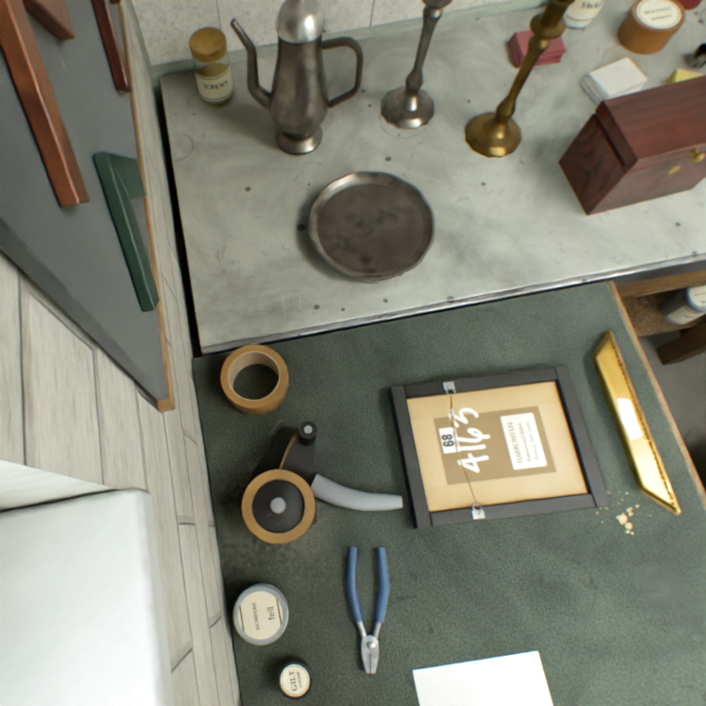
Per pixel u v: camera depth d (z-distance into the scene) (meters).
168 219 0.783
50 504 0.296
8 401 0.199
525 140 0.816
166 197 0.809
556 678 0.590
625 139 0.666
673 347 1.566
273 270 0.766
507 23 0.891
